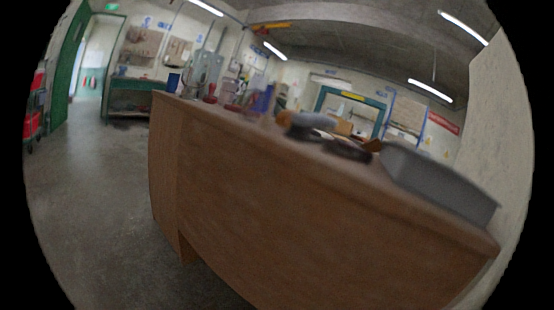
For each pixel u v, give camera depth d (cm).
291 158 20.3
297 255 22.2
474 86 20.7
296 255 22.2
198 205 36.2
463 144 28.8
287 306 24.2
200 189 34.7
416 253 12.6
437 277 9.5
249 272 28.8
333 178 17.6
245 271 29.5
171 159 43.6
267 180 24.0
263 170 24.3
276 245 24.1
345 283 17.9
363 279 16.4
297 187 21.5
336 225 18.8
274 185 23.4
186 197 39.7
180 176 40.6
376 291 15.1
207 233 35.7
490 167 12.5
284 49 507.4
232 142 27.4
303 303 22.1
